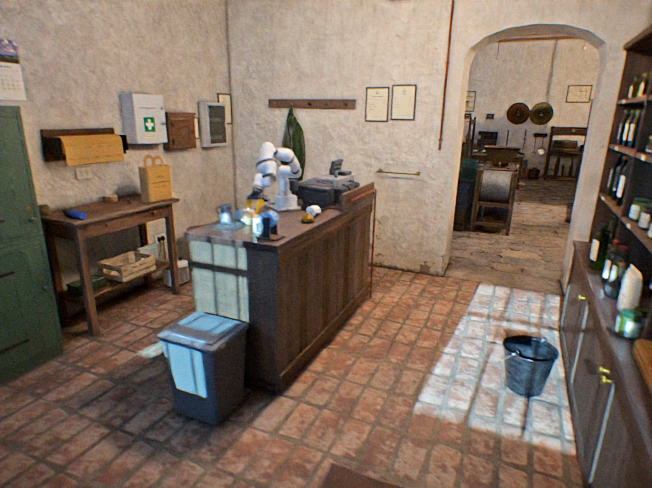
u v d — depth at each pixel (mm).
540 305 3781
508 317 3551
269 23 4464
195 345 2121
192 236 2409
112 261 3541
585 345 2210
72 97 3188
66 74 3124
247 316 2427
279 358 2427
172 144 4039
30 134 2951
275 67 4565
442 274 4424
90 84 3305
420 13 3873
